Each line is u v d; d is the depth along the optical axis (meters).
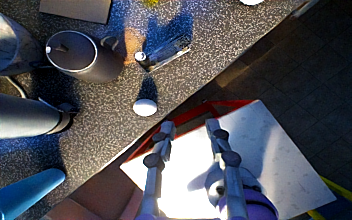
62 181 0.261
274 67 1.093
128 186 0.711
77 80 0.239
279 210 0.347
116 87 0.240
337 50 1.071
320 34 1.054
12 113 0.138
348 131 1.169
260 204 0.233
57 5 0.216
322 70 1.094
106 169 0.713
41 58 0.208
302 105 1.138
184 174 0.333
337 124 1.161
